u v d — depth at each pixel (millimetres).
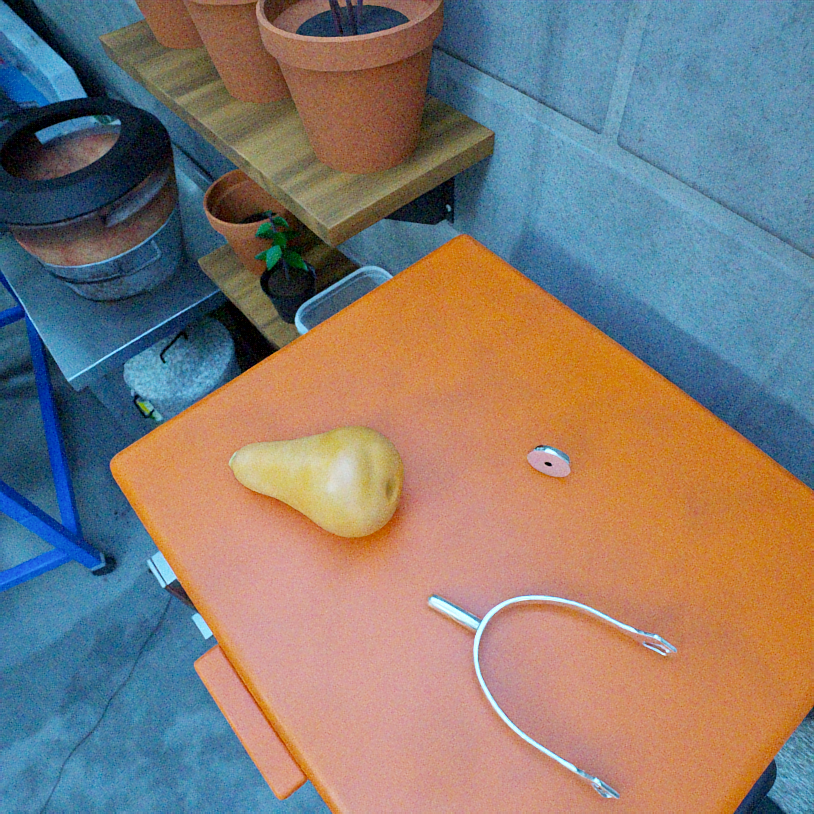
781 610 348
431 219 703
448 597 364
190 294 1252
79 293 1216
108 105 1102
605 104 456
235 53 566
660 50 395
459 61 551
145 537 1827
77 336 1208
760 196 401
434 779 313
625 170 479
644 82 418
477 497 397
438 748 321
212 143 616
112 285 1171
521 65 497
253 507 402
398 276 510
